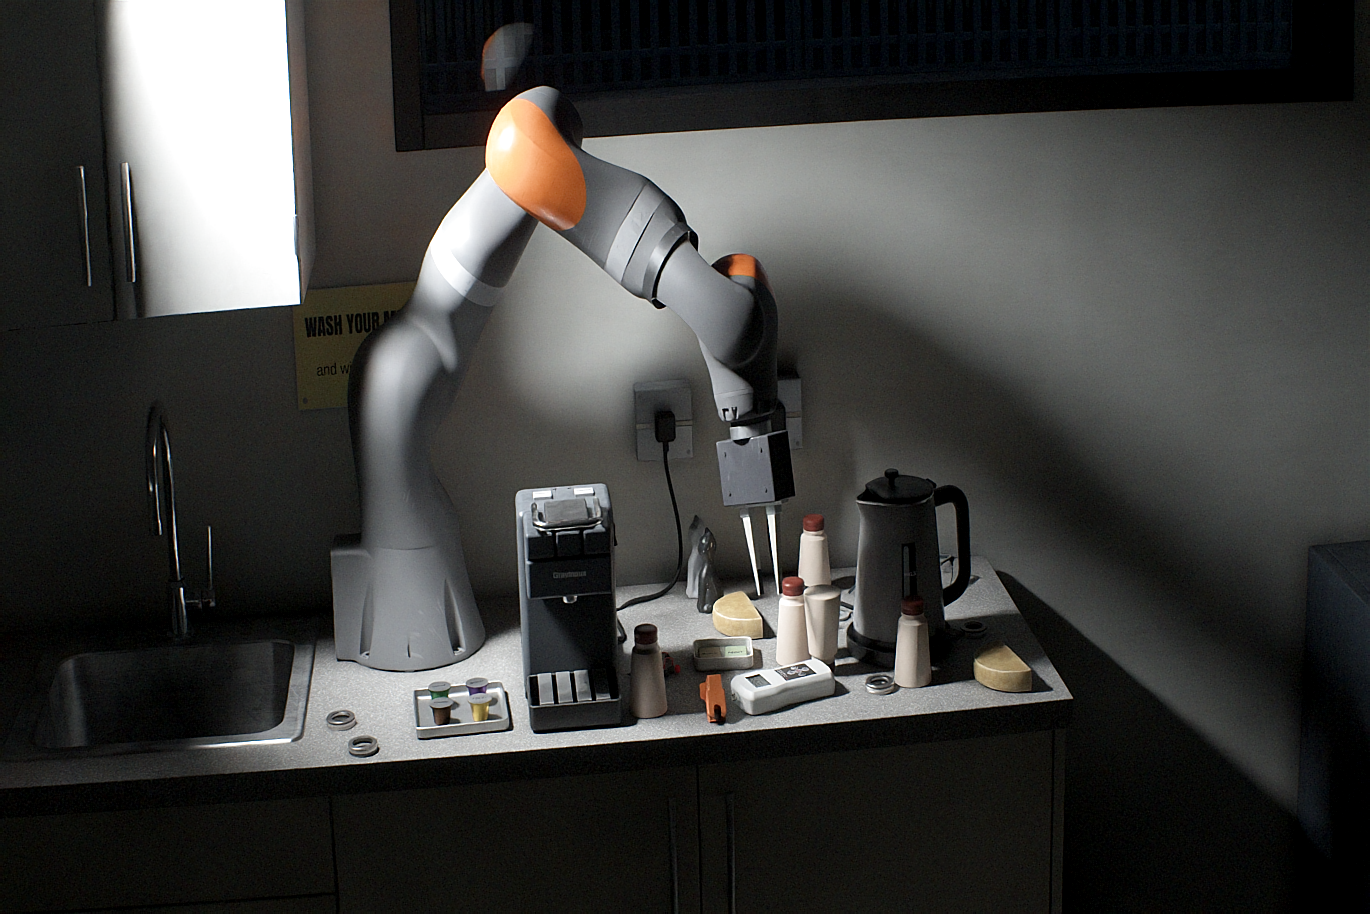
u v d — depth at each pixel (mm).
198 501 3901
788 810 3498
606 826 3471
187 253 3433
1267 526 4129
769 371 3462
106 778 3338
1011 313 3988
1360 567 4009
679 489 3991
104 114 3372
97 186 3395
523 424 3935
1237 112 3954
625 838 3479
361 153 3804
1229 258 4010
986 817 3538
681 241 3432
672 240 3427
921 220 3934
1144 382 4042
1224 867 4271
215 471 3893
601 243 3455
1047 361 4014
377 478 3635
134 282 3433
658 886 3502
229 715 3841
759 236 3910
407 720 3503
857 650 3640
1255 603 4160
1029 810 3544
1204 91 3935
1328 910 4078
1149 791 4217
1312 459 4111
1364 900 3892
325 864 3436
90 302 3432
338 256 3837
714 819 3488
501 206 3552
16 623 3911
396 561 3676
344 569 3717
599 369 3929
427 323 3665
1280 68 3949
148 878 3410
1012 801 3537
